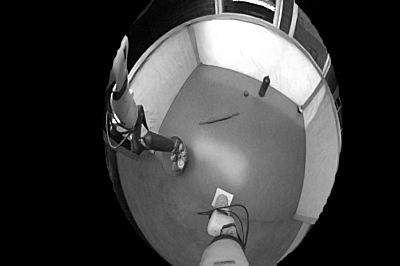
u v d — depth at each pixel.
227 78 0.885
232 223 0.177
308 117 0.566
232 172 0.548
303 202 0.270
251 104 0.745
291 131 0.625
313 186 0.228
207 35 0.662
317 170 0.248
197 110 0.743
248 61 0.761
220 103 0.759
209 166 0.569
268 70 0.711
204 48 0.817
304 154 0.516
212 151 0.608
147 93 0.442
